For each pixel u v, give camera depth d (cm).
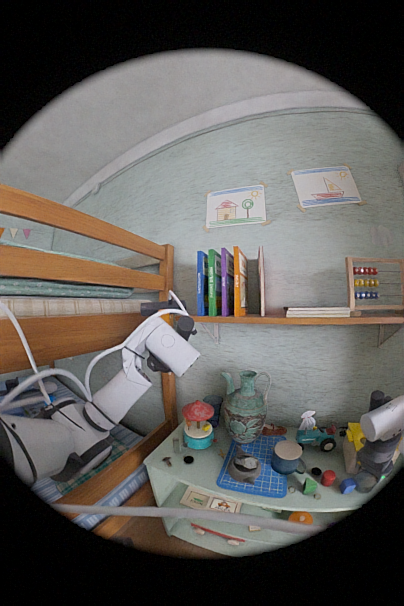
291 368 64.3
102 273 50.7
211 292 58.7
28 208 26.8
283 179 64.5
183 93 58.3
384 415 20.5
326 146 54.0
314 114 53.4
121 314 58.4
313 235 60.6
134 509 6.7
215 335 77.5
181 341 32.9
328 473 30.8
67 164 96.7
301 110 56.1
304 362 62.2
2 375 107.3
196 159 83.1
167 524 45.6
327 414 56.5
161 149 95.0
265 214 68.4
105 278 51.9
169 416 82.1
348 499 20.9
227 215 75.6
